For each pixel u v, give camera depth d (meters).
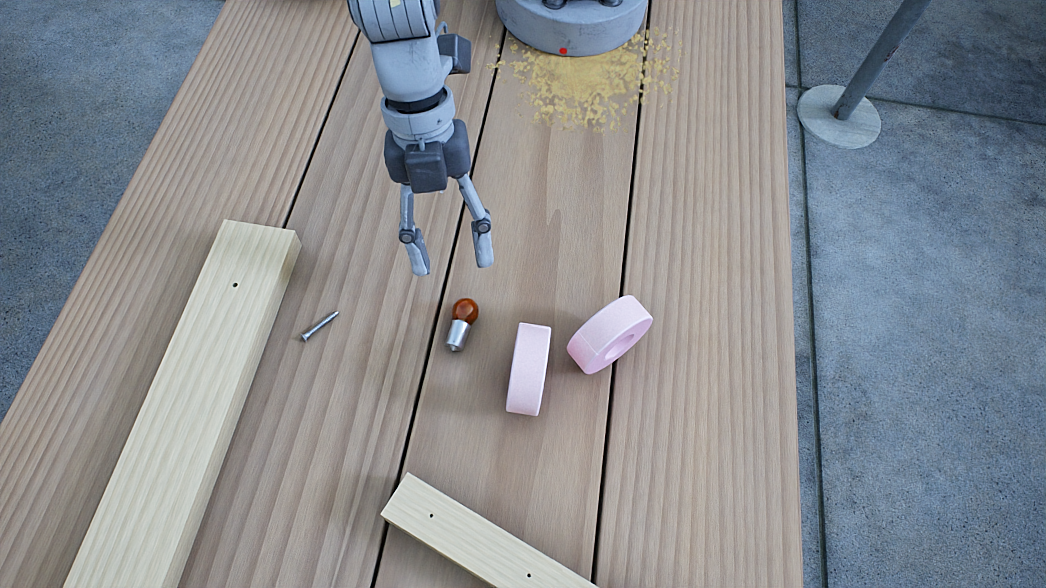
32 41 1.701
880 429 1.339
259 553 0.475
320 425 0.519
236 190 0.616
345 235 0.599
